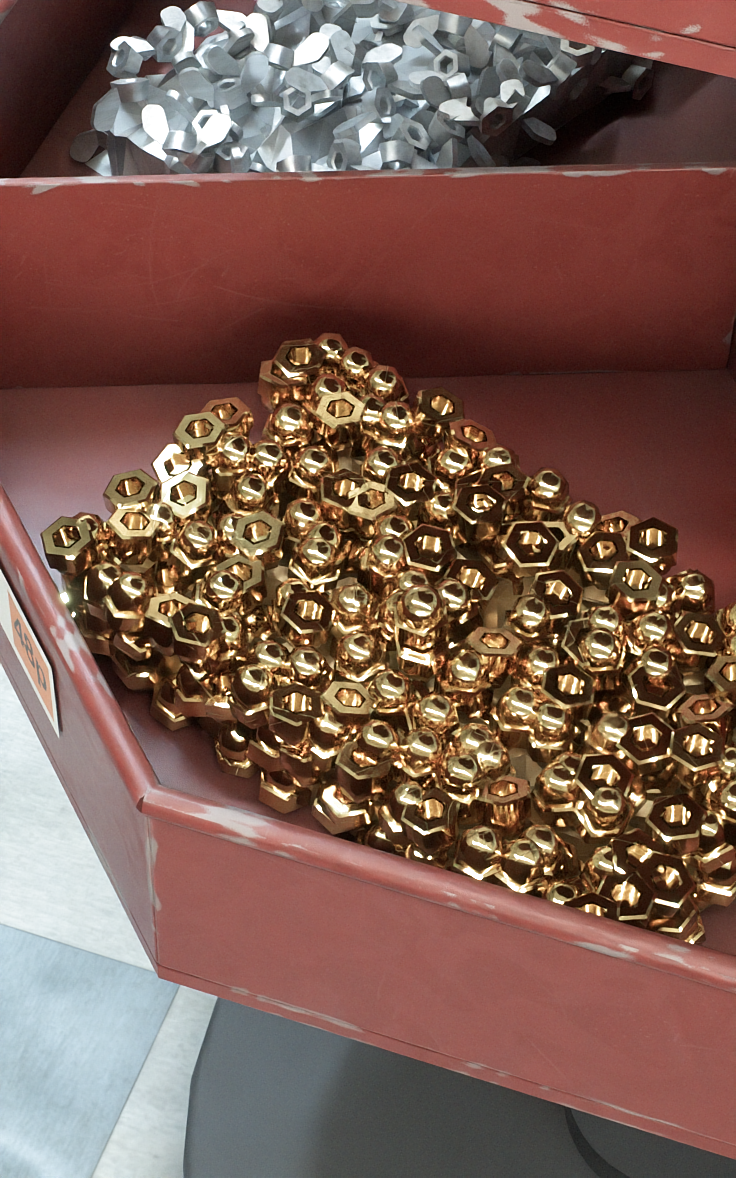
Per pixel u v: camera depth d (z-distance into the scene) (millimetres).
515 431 993
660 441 991
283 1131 1452
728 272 979
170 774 884
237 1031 1500
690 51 584
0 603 879
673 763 827
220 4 1163
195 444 908
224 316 981
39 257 954
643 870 798
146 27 1152
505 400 1004
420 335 994
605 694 867
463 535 901
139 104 1066
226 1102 1469
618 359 1009
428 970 783
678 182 945
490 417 998
